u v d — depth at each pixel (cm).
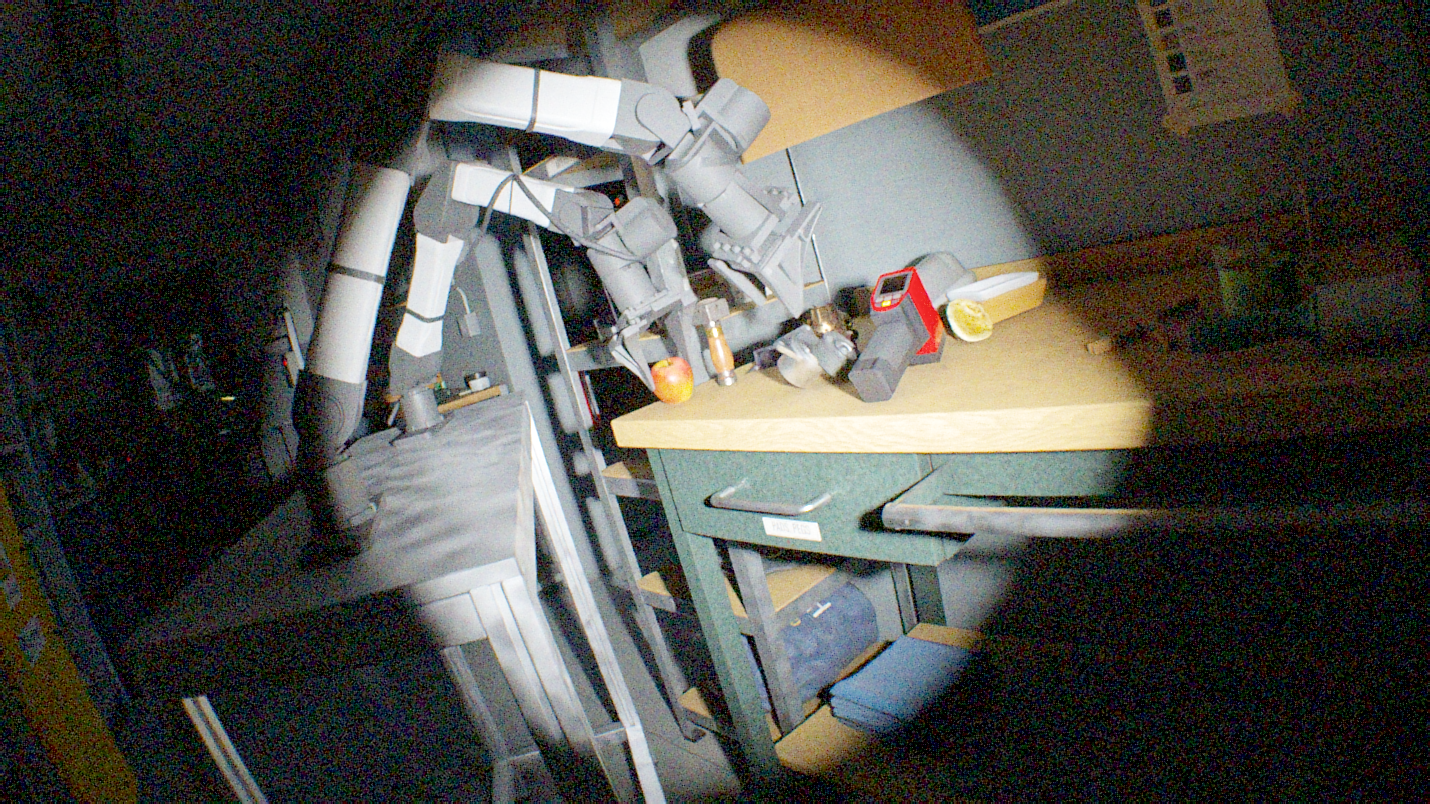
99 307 424.9
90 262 422.0
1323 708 65.4
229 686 44.0
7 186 289.2
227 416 716.9
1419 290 34.2
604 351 140.9
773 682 129.2
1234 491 48.2
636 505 368.7
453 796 152.6
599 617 149.3
